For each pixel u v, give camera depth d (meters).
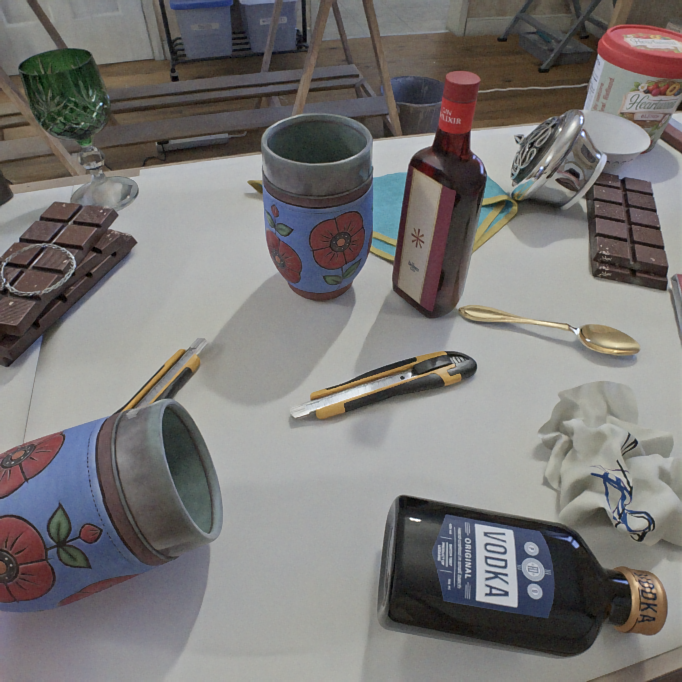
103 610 0.258
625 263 0.426
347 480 0.308
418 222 0.347
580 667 0.241
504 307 0.408
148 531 0.215
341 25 1.922
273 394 0.350
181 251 0.453
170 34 2.435
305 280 0.376
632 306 0.410
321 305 0.408
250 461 0.316
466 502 0.299
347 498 0.301
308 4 2.698
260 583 0.268
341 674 0.240
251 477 0.309
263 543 0.282
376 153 0.571
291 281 0.387
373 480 0.308
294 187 0.319
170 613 0.257
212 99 1.784
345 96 2.397
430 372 0.352
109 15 2.511
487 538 0.239
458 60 2.733
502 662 0.243
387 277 0.431
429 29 3.082
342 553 0.279
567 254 0.454
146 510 0.212
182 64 2.674
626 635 0.250
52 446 0.227
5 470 0.222
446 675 0.240
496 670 0.241
